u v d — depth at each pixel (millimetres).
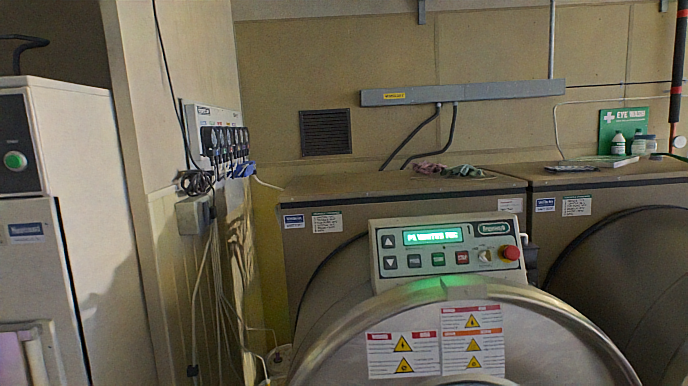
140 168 1105
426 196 1354
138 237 1138
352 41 2341
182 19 1499
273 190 2473
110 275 1017
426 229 856
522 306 825
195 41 1632
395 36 2346
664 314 965
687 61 2440
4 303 855
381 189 1355
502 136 2473
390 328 814
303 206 1343
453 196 1358
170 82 1286
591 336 793
